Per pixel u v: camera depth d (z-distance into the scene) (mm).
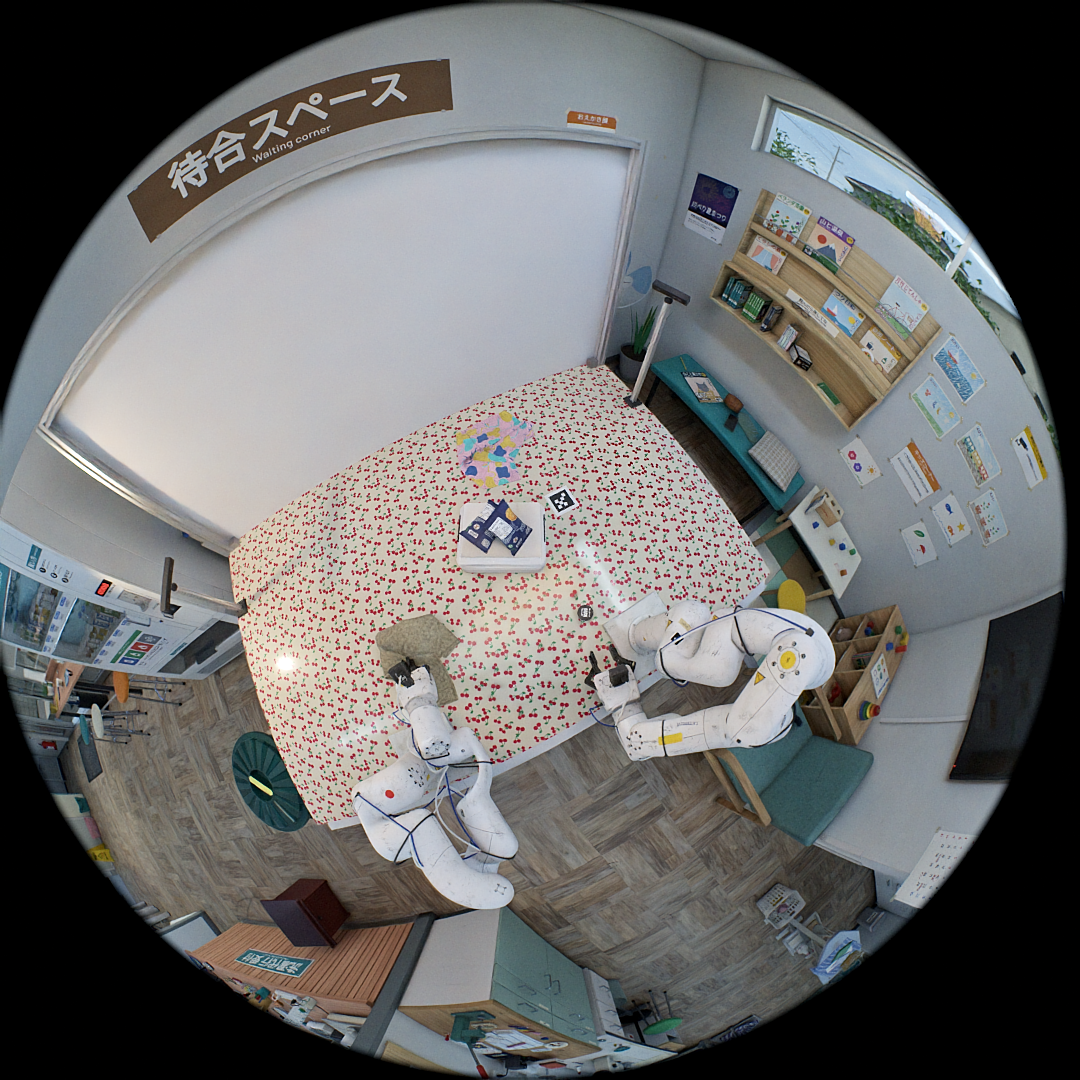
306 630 908
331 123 284
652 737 520
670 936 882
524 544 942
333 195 334
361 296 612
